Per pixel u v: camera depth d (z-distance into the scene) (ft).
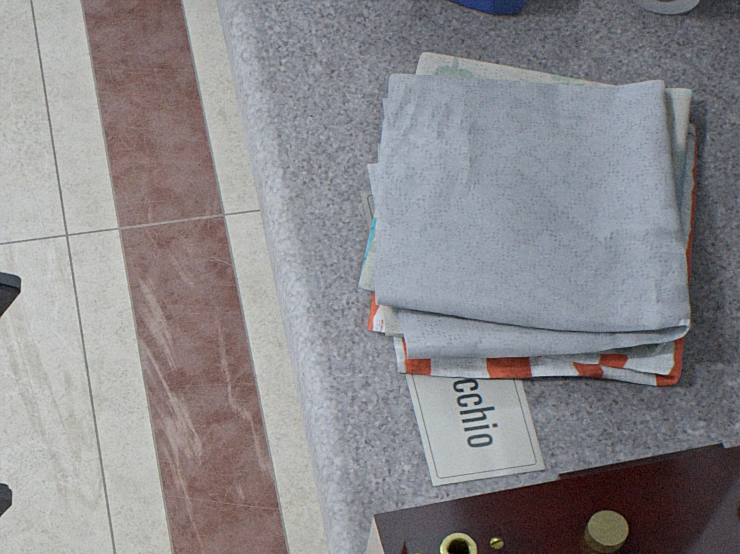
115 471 6.461
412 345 2.873
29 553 6.362
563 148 3.023
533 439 2.865
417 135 3.056
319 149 3.099
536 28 3.169
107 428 6.528
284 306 3.037
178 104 7.043
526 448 2.860
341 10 3.208
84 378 6.611
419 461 2.865
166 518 6.380
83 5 7.255
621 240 2.933
